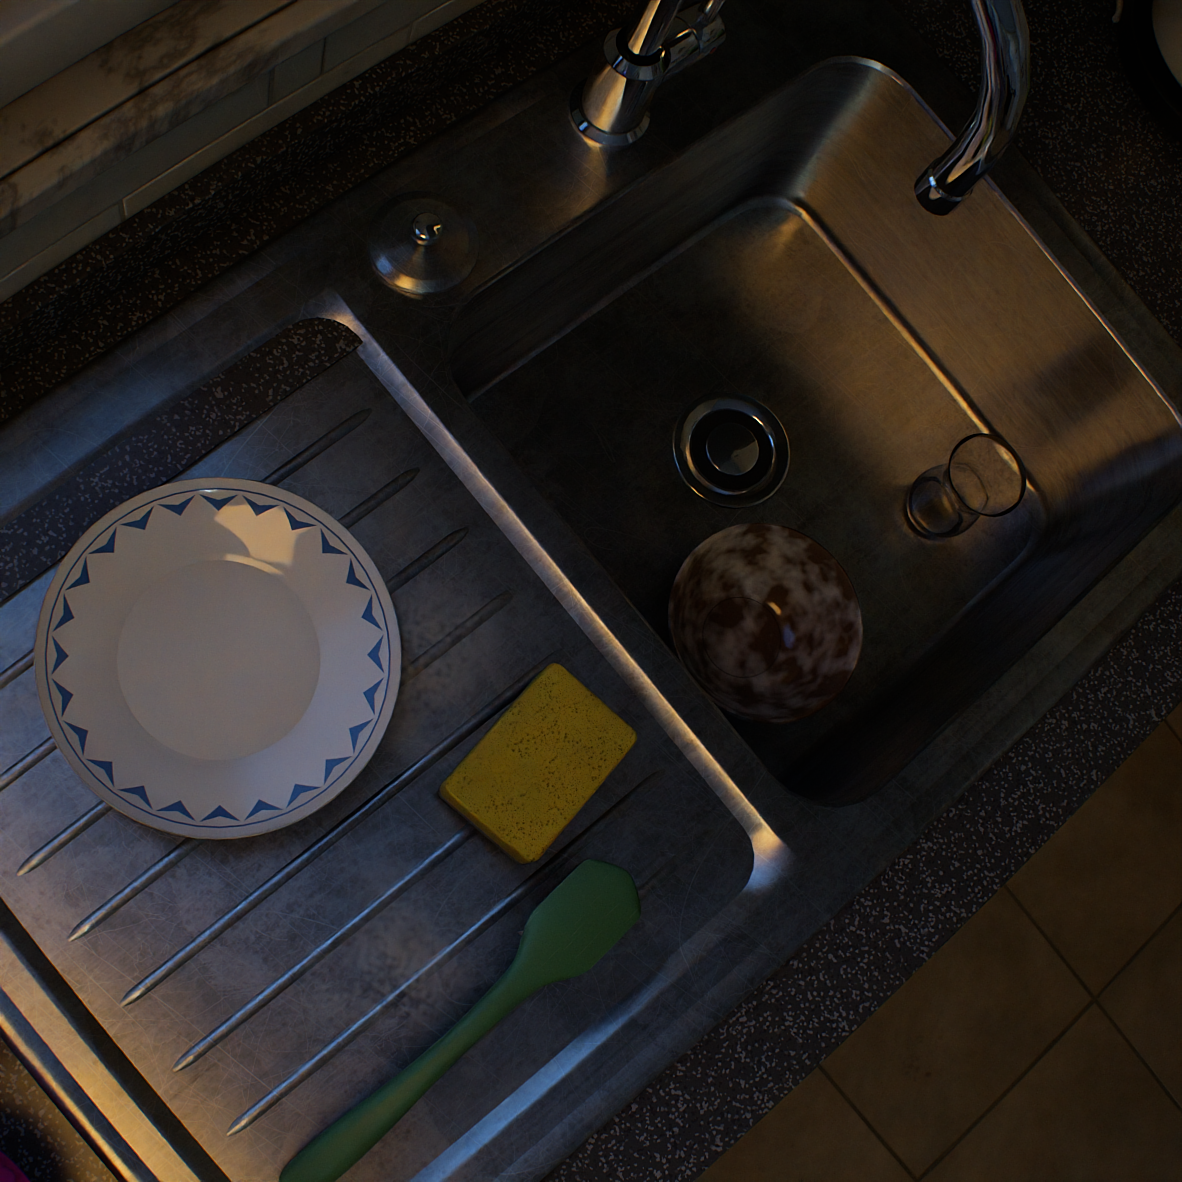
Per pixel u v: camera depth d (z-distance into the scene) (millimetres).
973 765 907
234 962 795
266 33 724
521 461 1077
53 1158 746
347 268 885
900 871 886
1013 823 909
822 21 1001
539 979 788
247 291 869
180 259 866
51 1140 748
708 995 842
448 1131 800
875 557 1124
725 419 1120
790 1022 852
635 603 1074
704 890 861
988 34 632
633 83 874
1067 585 995
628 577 1077
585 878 808
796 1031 852
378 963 812
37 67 674
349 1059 797
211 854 804
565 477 1082
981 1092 1802
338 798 826
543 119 936
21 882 777
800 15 998
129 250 812
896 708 1030
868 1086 1772
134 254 821
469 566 871
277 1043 790
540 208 922
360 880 819
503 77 939
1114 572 960
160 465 838
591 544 1076
